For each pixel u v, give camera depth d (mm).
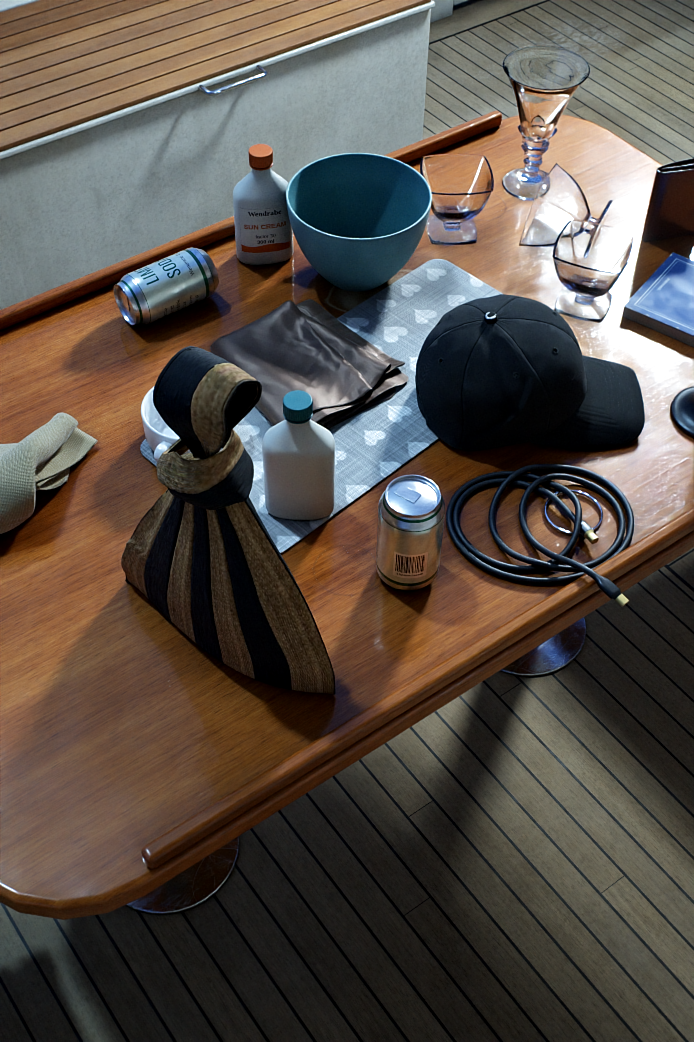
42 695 1218
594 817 1955
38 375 1520
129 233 2716
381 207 1662
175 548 1163
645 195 1783
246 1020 1744
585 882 1884
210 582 1150
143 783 1156
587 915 1850
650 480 1416
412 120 3020
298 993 1769
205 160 2716
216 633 1200
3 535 1352
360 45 2776
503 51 3515
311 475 1310
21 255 2583
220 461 1049
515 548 1348
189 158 2687
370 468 1420
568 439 1434
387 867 1896
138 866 1102
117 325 1583
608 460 1436
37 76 2554
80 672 1236
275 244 1643
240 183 1593
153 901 1848
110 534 1354
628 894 1872
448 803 1968
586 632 2190
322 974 1788
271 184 1585
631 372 1506
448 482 1411
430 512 1219
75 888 1088
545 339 1388
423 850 1915
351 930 1831
